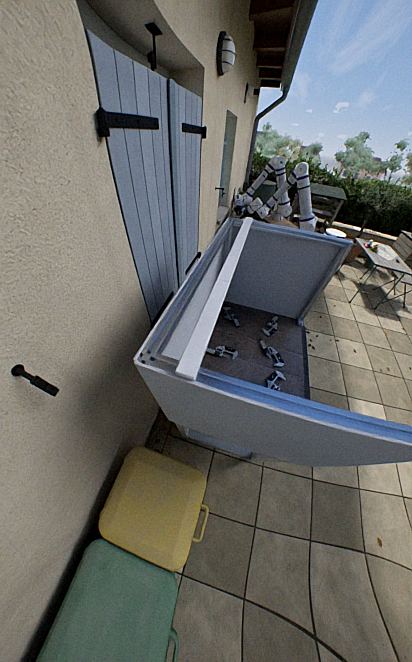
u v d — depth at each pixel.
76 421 0.553
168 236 0.903
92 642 0.425
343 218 3.786
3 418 0.315
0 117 0.191
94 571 0.514
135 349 0.862
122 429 0.914
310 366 1.882
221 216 1.985
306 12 0.883
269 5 0.933
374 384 1.732
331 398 1.645
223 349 0.983
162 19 0.385
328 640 0.695
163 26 0.407
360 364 1.899
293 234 0.792
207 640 0.681
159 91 0.491
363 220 3.611
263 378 0.895
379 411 1.541
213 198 1.537
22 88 0.201
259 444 0.528
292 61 1.377
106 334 0.620
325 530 0.985
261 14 0.967
